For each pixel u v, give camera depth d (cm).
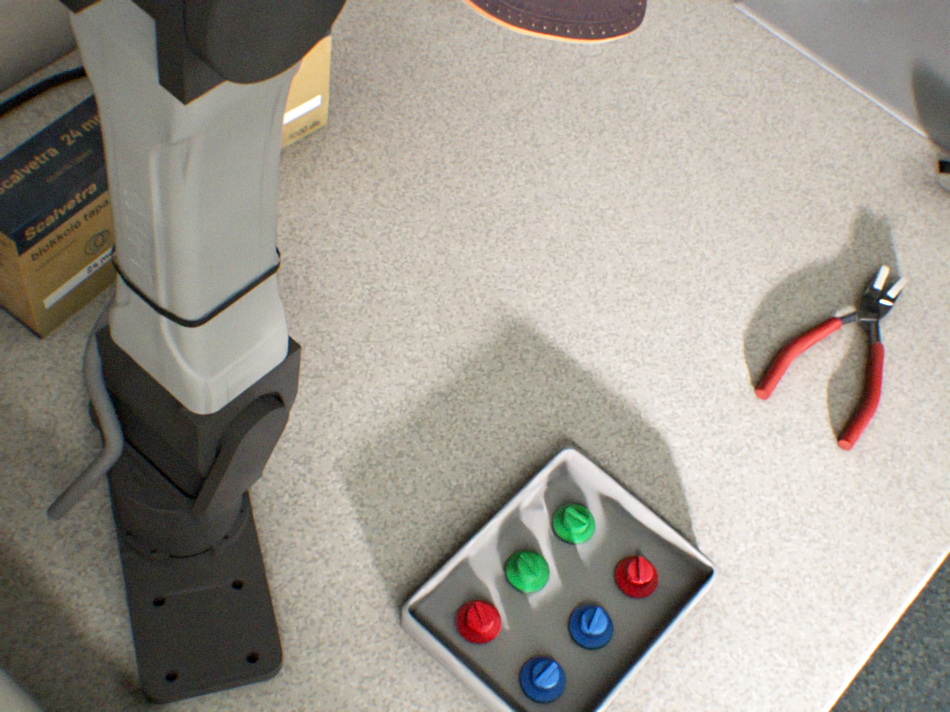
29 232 68.2
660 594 72.1
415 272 81.5
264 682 66.9
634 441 77.3
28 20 83.6
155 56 42.0
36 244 69.3
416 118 88.0
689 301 83.2
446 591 70.5
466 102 89.4
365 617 69.4
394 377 77.3
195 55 39.9
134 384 60.1
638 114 90.9
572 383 78.8
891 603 74.1
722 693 69.9
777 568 74.2
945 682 171.1
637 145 89.4
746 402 79.8
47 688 65.3
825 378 81.5
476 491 74.2
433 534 72.4
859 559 75.2
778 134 91.7
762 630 72.1
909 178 91.2
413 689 67.8
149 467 63.1
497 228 84.1
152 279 51.7
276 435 62.5
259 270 54.2
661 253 84.9
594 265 83.6
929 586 178.1
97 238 73.8
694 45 95.2
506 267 82.6
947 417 81.2
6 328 75.5
